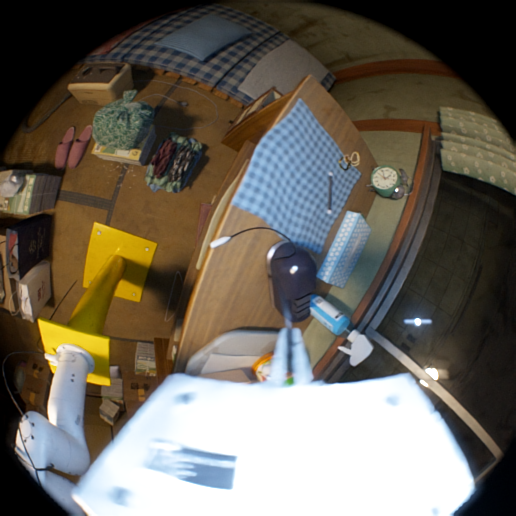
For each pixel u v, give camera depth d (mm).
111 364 1021
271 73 475
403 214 381
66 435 93
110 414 810
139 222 755
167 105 466
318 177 345
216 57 307
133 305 949
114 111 213
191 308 360
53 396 128
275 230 357
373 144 489
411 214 368
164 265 951
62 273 579
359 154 360
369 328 494
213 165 796
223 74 412
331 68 498
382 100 388
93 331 342
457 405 191
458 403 191
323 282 556
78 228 555
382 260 474
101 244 672
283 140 263
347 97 571
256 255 377
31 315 334
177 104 488
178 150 606
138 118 283
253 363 529
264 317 492
